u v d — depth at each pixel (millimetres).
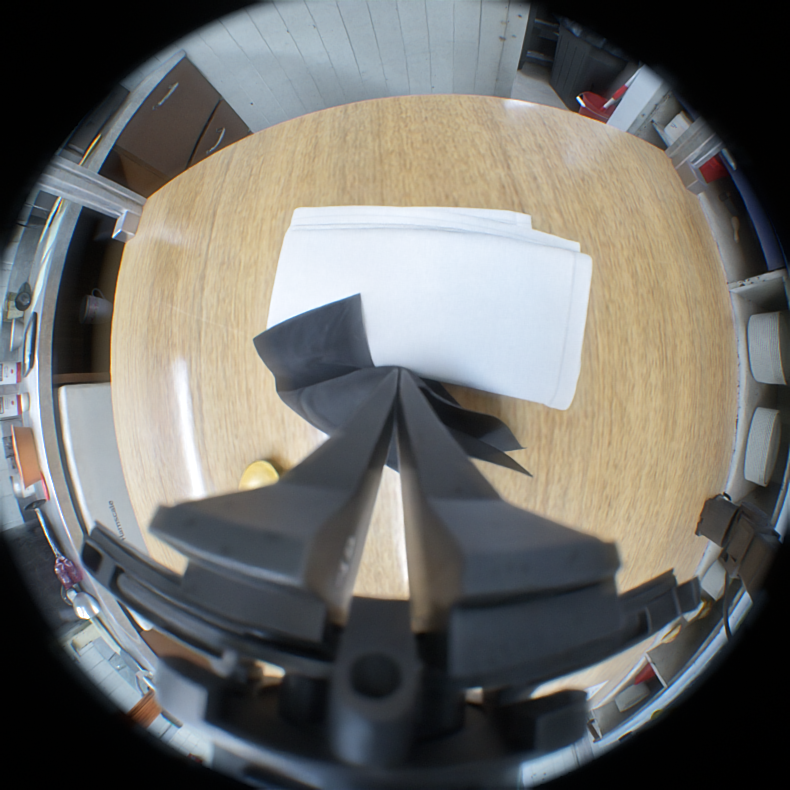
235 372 237
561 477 206
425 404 79
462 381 160
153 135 264
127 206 214
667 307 176
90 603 175
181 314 244
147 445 267
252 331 232
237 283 231
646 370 187
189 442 253
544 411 205
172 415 254
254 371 234
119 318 265
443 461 59
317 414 177
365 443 62
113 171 243
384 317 170
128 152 224
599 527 203
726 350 159
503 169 190
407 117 195
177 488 263
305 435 232
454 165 196
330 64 413
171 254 243
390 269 164
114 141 160
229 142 573
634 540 197
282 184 218
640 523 195
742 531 85
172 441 257
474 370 152
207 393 244
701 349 170
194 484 257
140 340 258
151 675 216
